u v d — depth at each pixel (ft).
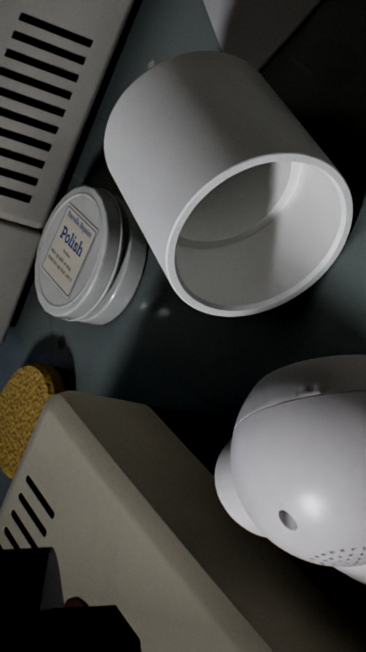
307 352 1.354
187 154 1.258
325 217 1.364
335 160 1.410
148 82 1.367
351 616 1.074
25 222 1.845
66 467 1.269
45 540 1.263
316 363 0.928
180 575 1.070
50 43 1.780
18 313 1.917
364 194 1.354
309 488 0.875
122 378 1.631
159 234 1.260
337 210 1.334
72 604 1.188
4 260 1.838
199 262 1.393
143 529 1.132
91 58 1.826
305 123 1.473
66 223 1.716
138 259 1.652
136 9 1.888
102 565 1.168
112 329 1.684
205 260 1.402
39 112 1.802
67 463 1.269
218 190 1.496
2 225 1.820
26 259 1.859
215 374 1.474
